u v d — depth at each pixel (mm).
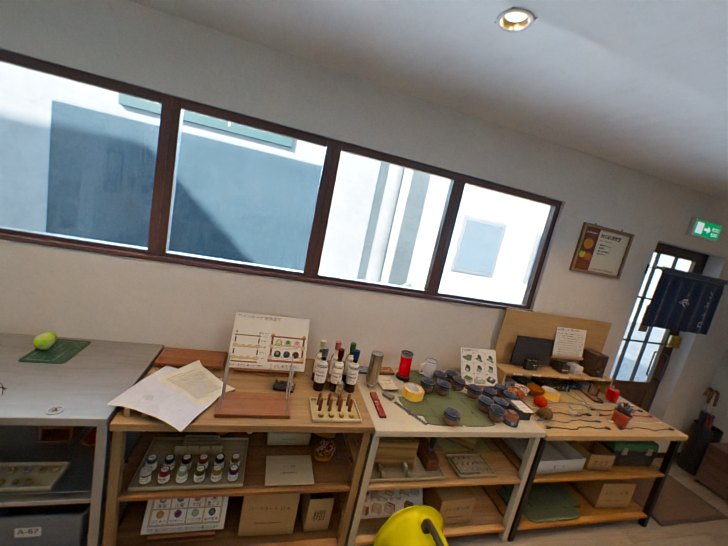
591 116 1655
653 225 2544
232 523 1632
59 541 1372
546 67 1302
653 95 1342
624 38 1045
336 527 1723
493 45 1229
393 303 2122
